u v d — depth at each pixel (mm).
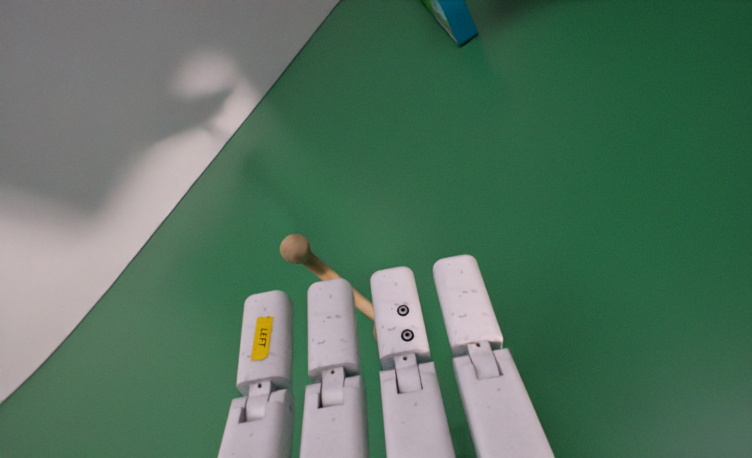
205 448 290
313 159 420
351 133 411
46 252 443
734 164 220
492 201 282
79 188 449
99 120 448
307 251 181
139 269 475
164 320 397
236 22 520
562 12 351
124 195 477
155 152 489
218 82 520
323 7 594
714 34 268
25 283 438
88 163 449
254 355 125
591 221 240
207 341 350
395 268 138
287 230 378
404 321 126
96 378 400
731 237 202
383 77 437
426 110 371
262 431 108
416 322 125
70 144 437
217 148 535
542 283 235
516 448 94
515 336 226
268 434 107
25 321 446
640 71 279
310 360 123
